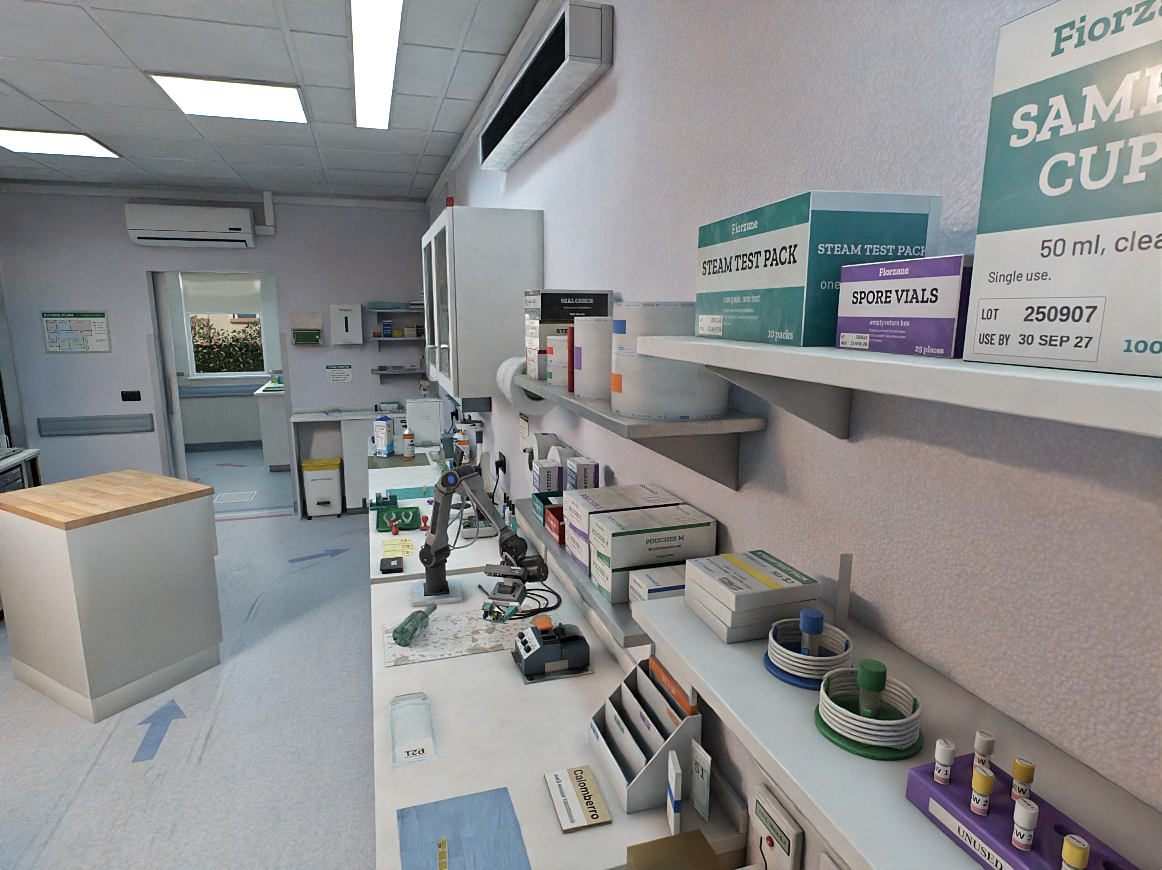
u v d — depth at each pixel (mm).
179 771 2617
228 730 2873
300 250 5596
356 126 3470
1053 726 612
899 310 502
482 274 2186
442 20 2231
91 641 2868
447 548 2099
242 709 3024
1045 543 610
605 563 1133
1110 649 561
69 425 5314
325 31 2320
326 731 2866
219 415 8547
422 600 2034
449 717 1477
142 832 2312
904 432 764
